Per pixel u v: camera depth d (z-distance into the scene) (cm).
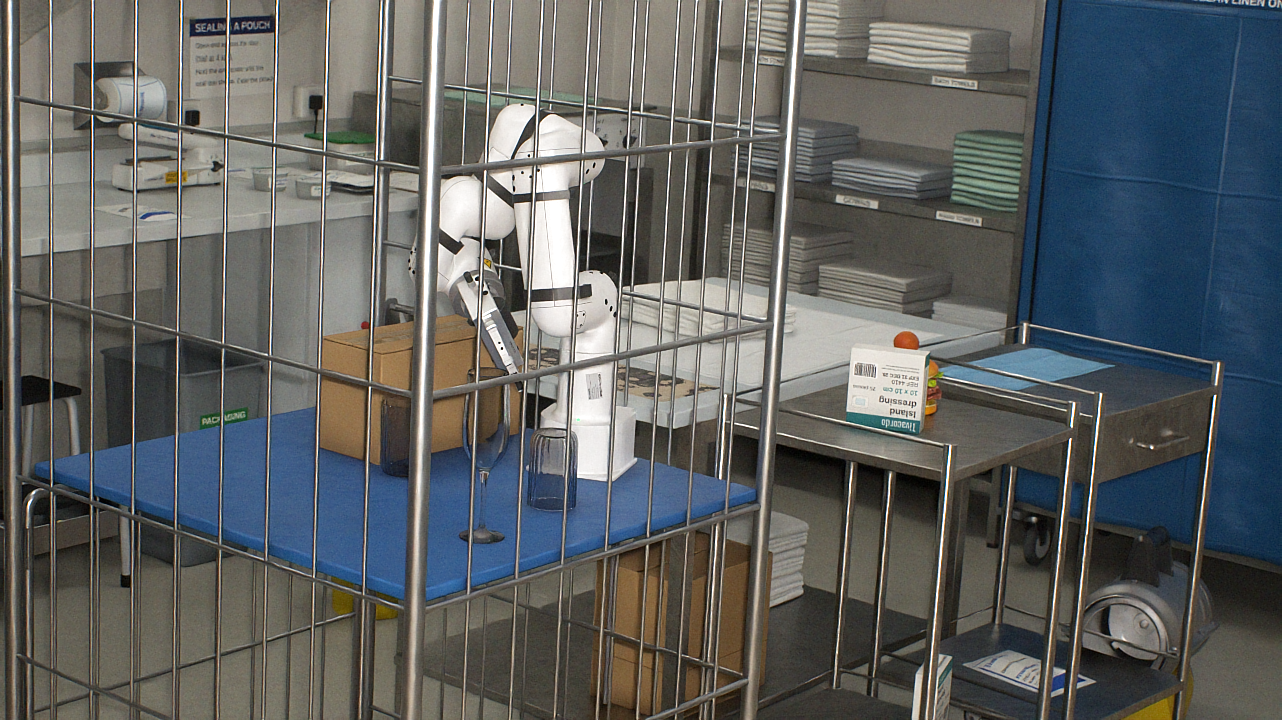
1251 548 551.0
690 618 417.8
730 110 707.3
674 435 717.8
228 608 533.7
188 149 576.4
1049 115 569.9
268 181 575.1
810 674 448.6
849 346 447.8
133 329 289.5
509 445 331.7
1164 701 464.8
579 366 278.8
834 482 673.4
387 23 349.6
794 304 488.1
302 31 626.9
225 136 273.0
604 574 291.0
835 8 633.3
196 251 592.3
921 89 662.5
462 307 319.7
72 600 533.1
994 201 614.7
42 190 558.0
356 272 578.4
